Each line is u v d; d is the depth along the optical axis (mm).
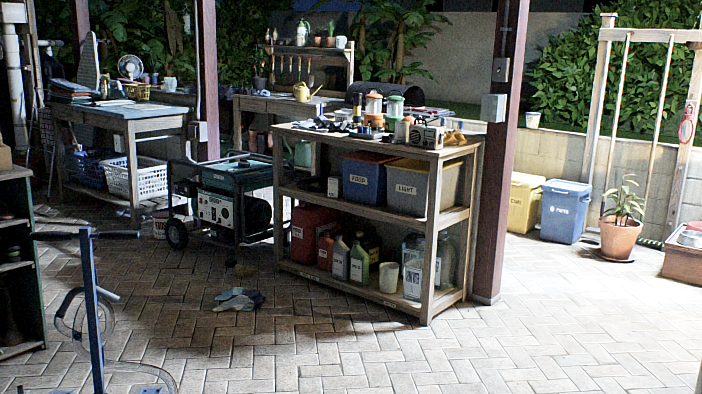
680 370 2824
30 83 5464
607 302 3537
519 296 3574
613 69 9790
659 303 3551
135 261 3932
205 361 2787
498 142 3216
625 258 4176
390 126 3433
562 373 2772
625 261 4149
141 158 5038
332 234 3648
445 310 3373
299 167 5803
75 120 4728
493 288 3424
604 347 3023
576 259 4191
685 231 3954
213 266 3889
